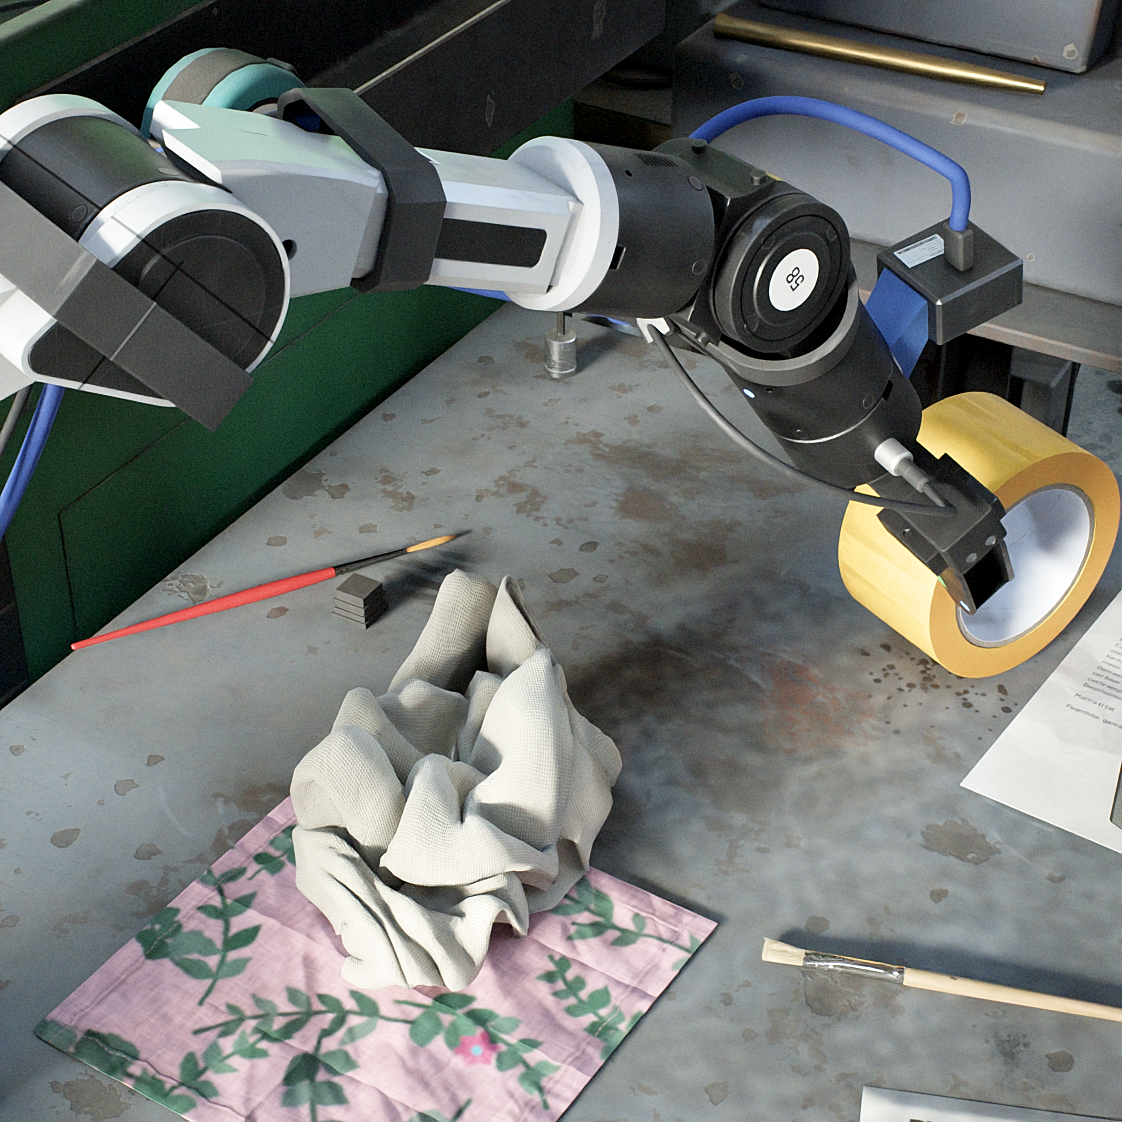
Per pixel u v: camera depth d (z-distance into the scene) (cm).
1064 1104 80.5
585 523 110.7
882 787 94.6
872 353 84.9
